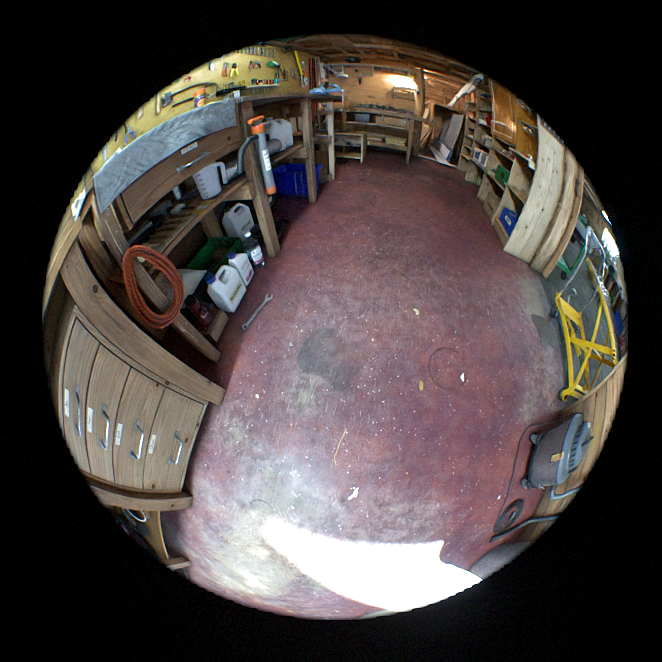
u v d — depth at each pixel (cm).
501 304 102.3
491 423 70.0
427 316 98.4
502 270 117.8
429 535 47.2
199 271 89.1
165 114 26.3
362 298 104.1
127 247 33.0
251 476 63.4
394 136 218.6
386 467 65.7
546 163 43.0
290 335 94.3
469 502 52.7
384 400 79.0
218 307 98.9
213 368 86.1
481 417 72.1
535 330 92.6
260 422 74.8
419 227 137.7
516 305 102.1
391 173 198.9
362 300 103.5
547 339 88.9
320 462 67.4
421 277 111.5
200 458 65.0
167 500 37.9
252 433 72.4
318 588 30.5
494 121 77.2
